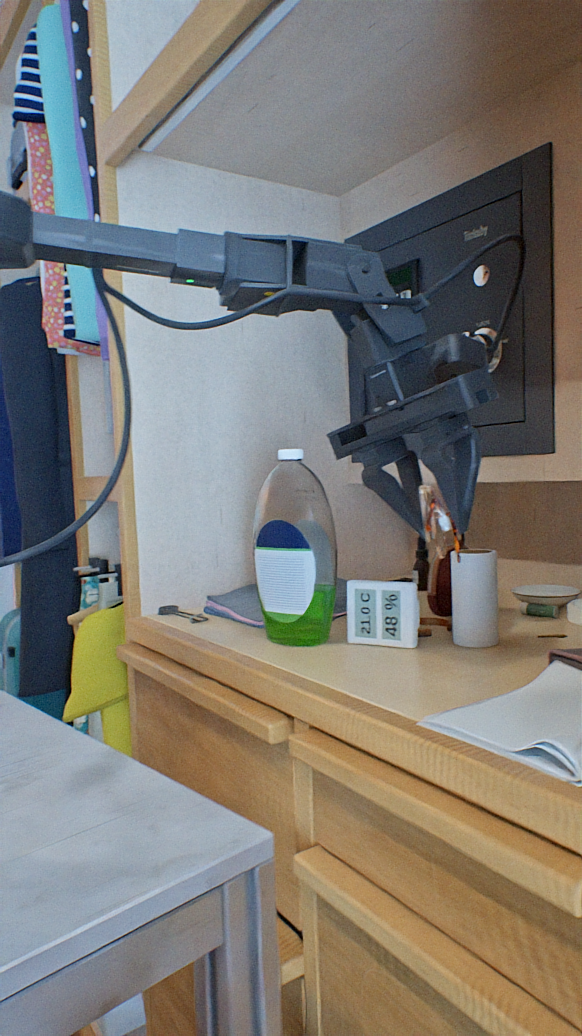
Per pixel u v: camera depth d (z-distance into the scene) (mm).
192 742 852
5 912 384
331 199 1166
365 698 608
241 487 1091
